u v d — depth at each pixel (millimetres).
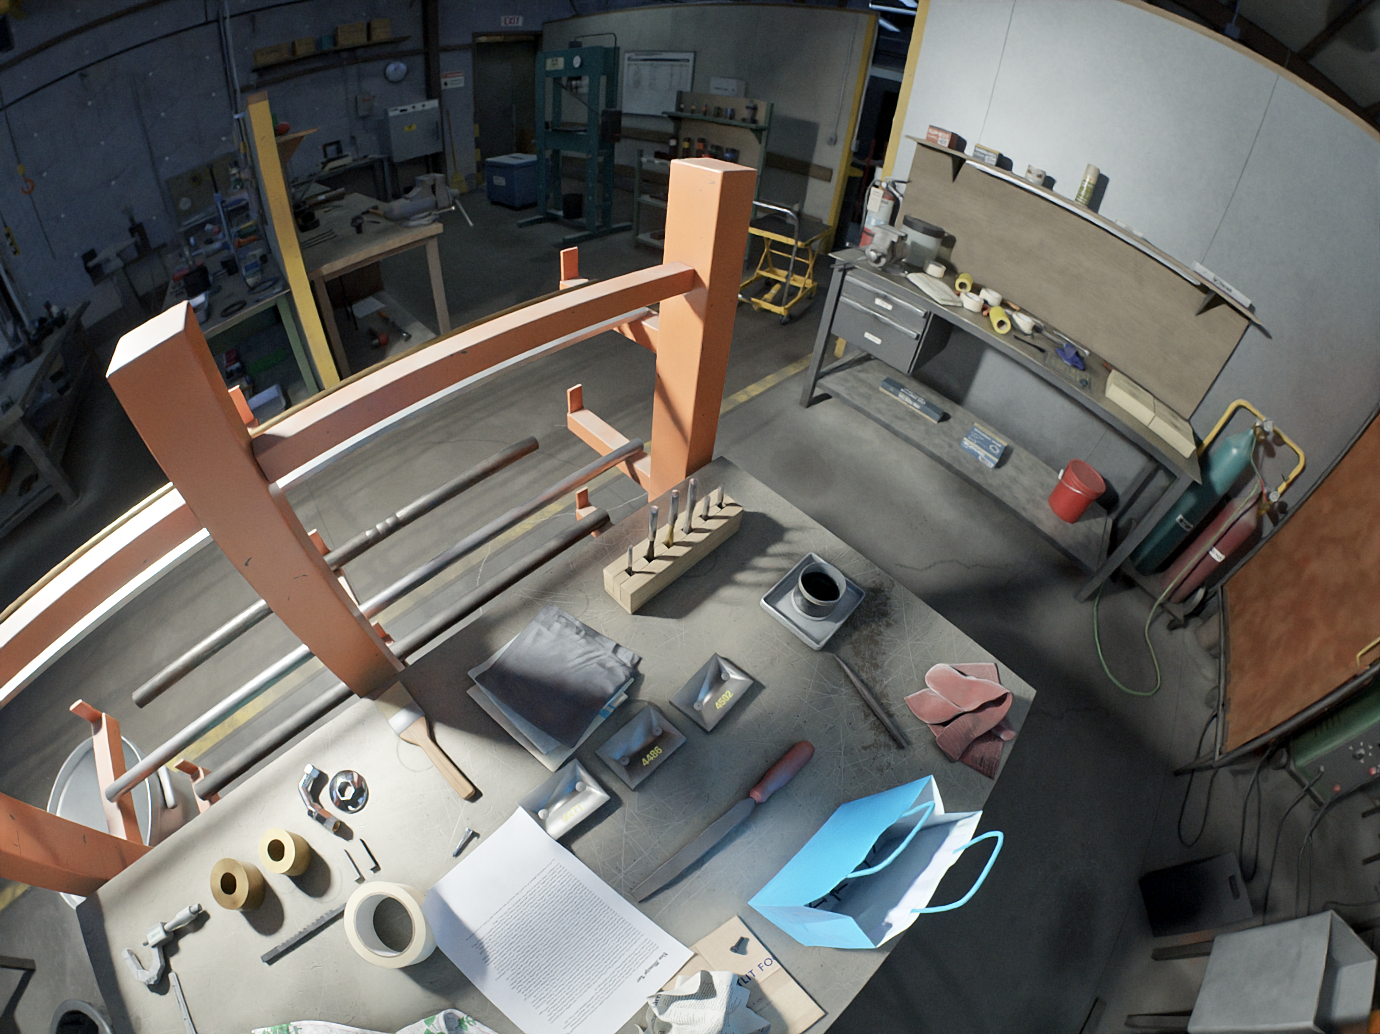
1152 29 825
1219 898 722
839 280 2129
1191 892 829
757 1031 373
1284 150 695
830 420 2649
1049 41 1188
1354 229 591
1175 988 730
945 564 2049
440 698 634
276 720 1307
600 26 4460
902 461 2485
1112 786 1344
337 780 518
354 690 620
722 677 690
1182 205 1202
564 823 535
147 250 3047
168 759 533
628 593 719
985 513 2293
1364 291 661
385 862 468
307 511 1930
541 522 2020
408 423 2372
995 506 2336
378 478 2102
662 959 437
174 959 275
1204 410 1550
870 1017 902
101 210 2418
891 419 2415
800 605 766
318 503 1968
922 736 651
